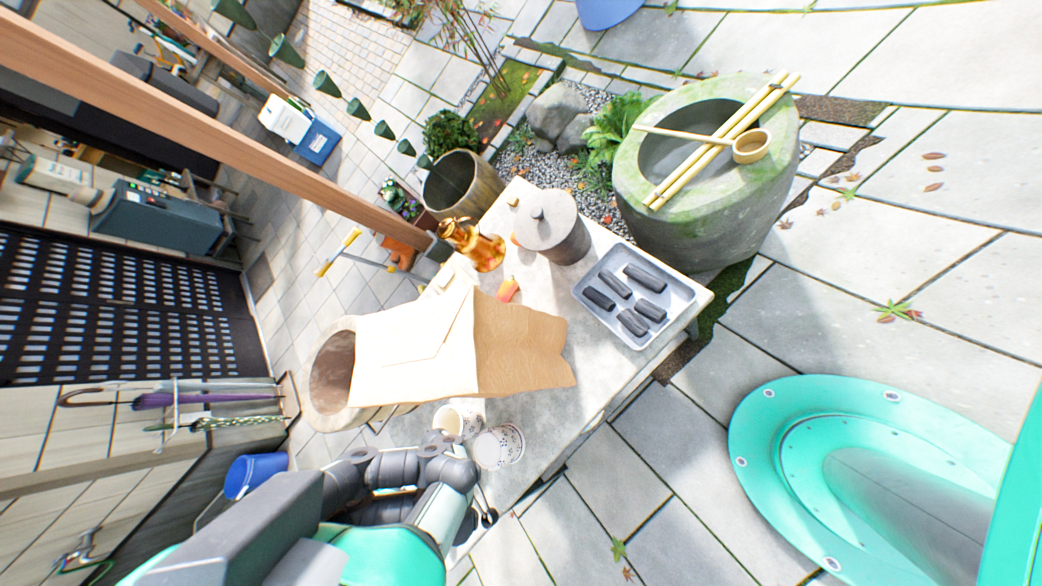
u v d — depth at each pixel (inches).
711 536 40.53
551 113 63.22
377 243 76.74
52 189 116.83
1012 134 38.55
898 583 32.87
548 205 25.39
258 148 45.73
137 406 73.30
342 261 101.93
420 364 17.05
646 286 24.90
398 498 6.23
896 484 23.94
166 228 119.56
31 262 96.98
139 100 38.14
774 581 37.43
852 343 38.82
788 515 36.56
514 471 27.32
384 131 47.70
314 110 145.32
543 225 25.09
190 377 89.79
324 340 30.62
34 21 229.77
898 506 22.46
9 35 33.54
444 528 4.95
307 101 151.78
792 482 34.29
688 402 44.98
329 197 53.86
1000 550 12.81
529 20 85.64
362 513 5.95
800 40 50.94
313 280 107.67
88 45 240.49
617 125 59.24
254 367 102.99
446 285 36.55
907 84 43.53
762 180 28.31
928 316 36.99
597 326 27.00
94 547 73.32
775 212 33.90
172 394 77.30
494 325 18.70
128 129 167.35
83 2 232.53
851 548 34.29
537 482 42.36
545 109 63.36
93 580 84.30
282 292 115.88
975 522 18.71
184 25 115.93
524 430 27.83
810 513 34.43
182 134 40.95
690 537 41.43
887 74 44.75
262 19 182.23
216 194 158.24
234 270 135.57
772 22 53.75
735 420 40.50
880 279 39.29
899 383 36.55
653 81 61.77
